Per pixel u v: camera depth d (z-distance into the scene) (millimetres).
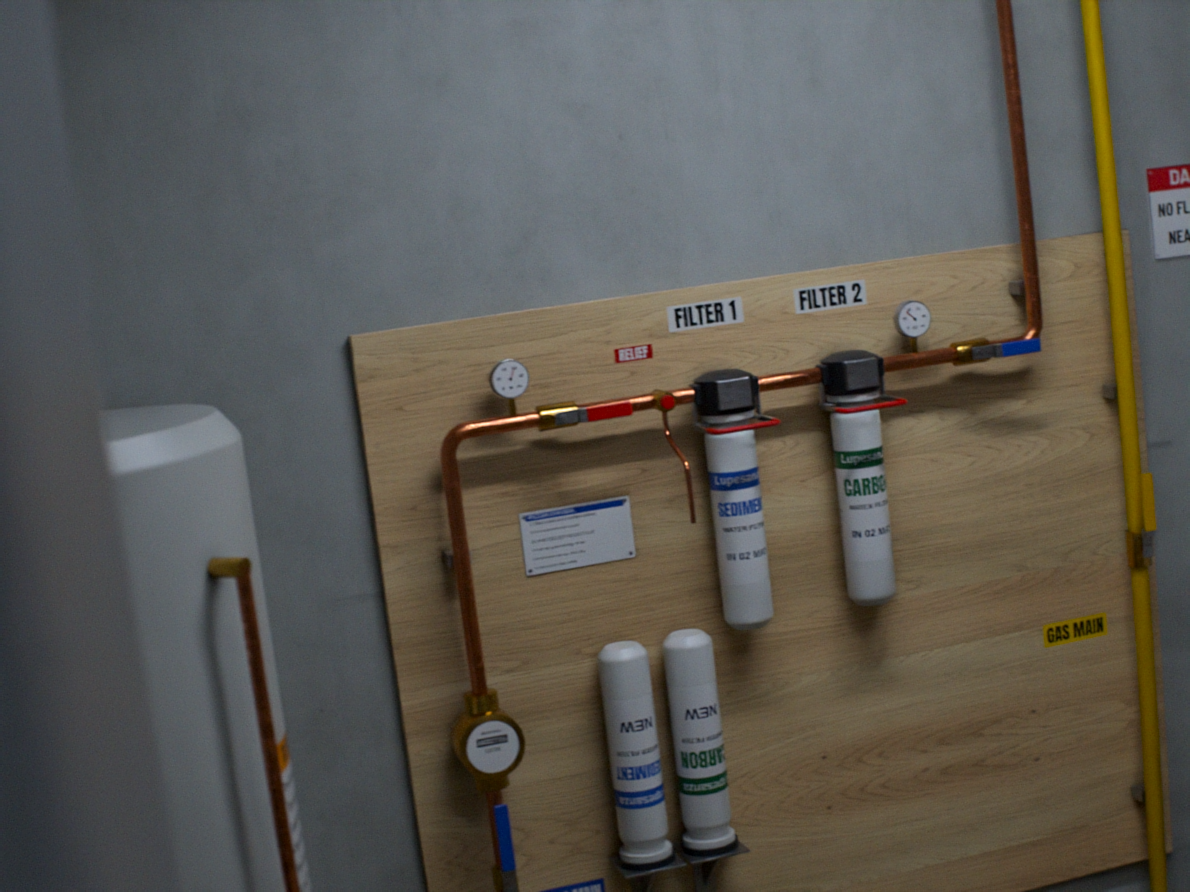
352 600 3434
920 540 3699
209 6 3258
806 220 3591
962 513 3717
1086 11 3609
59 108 1096
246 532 2878
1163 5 3749
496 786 3431
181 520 2731
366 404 3383
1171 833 3929
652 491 3542
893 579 3596
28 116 581
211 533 2779
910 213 3646
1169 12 3754
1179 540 3882
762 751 3656
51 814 303
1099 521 3802
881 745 3723
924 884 3782
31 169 550
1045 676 3805
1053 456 3758
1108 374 3773
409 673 3455
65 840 304
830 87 3576
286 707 3422
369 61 3342
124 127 3241
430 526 3437
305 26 3306
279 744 2925
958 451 3701
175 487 2723
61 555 409
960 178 3666
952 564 3723
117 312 3271
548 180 3451
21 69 571
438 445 3426
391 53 3351
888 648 3704
